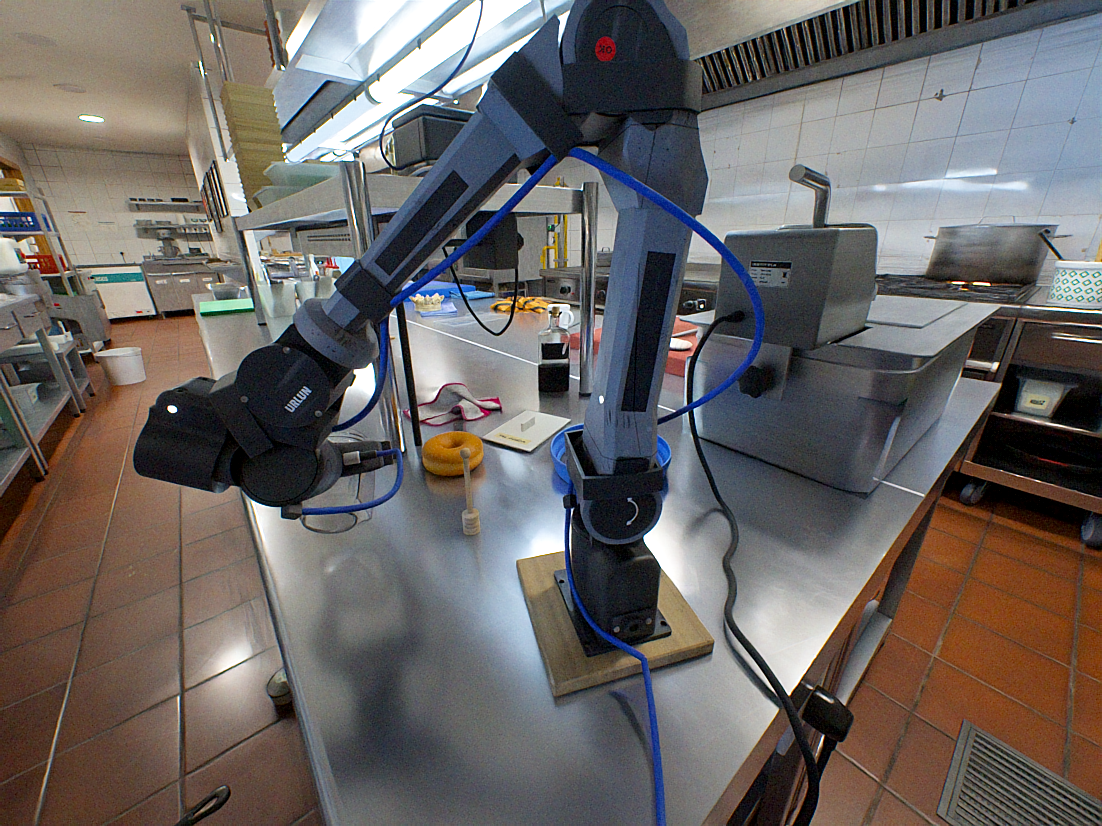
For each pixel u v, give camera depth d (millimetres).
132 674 1224
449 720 312
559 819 258
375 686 336
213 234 6069
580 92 219
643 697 325
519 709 318
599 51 216
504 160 246
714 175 3304
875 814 905
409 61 1210
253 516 548
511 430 762
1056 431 2101
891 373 505
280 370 265
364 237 567
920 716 1087
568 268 3713
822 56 2489
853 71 2517
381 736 302
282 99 1763
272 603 419
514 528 516
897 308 718
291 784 970
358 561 467
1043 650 1252
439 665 352
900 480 603
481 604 410
